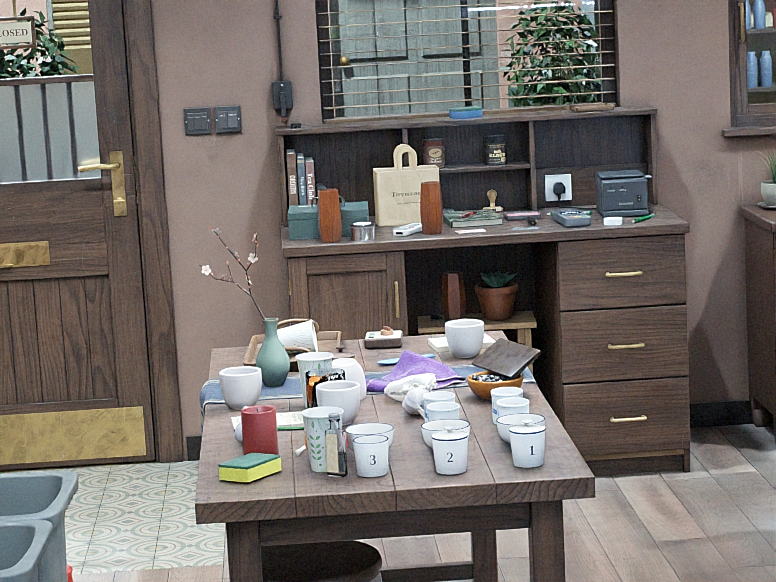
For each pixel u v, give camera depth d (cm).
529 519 373.3
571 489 363.6
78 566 574.2
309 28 664.0
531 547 373.7
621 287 625.0
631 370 629.7
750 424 694.9
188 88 664.9
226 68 664.6
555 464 373.0
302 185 658.0
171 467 678.2
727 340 690.9
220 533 599.1
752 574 536.0
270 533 370.6
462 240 618.6
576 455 378.6
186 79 664.4
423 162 665.1
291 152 658.2
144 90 662.6
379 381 439.6
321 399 410.0
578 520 593.2
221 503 360.0
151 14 658.6
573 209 643.1
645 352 629.0
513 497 363.2
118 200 667.1
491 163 663.9
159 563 572.9
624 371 629.7
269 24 663.0
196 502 360.2
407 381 427.9
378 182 645.4
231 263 675.8
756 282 672.2
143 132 664.9
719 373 692.7
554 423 403.9
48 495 331.8
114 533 604.8
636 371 629.9
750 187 682.3
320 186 660.4
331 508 361.4
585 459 635.8
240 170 670.6
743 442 671.5
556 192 668.4
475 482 363.6
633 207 640.2
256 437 383.7
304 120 669.1
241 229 674.0
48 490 331.7
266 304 678.9
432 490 362.0
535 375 686.2
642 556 556.4
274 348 448.5
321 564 416.0
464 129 671.5
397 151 654.7
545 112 667.4
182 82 664.5
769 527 576.6
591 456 635.8
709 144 678.9
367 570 412.3
